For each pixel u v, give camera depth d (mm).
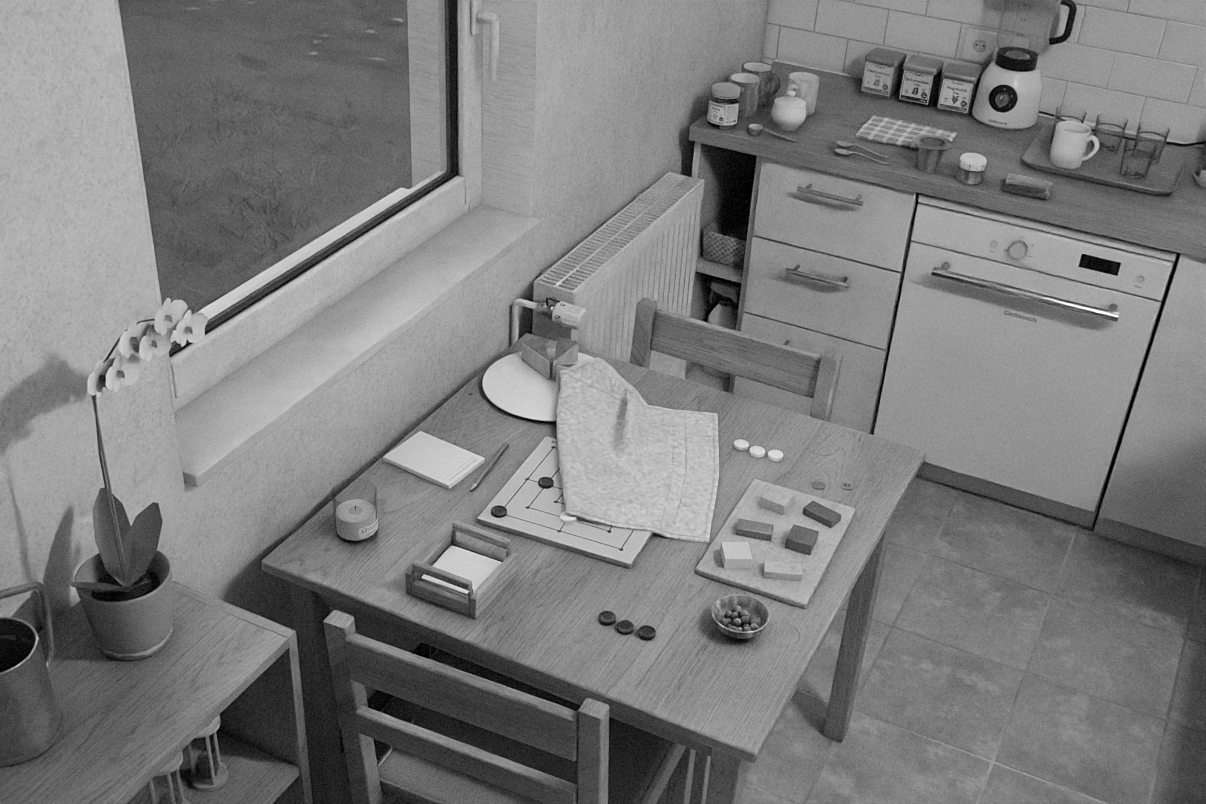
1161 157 3480
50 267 1759
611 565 2282
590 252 3112
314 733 2474
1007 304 3379
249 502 2315
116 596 1844
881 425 3708
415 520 2357
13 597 1874
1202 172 3320
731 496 2460
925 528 3637
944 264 3386
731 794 2058
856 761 2939
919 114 3660
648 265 3293
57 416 1848
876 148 3445
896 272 3475
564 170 3037
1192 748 3020
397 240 2685
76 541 1955
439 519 2362
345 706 2064
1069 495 3557
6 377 1746
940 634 3291
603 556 2285
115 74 1763
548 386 2714
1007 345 3432
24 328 1749
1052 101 3682
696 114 3666
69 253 1781
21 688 1665
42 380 1804
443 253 2793
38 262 1738
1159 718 3094
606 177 3254
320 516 2353
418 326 2656
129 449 2000
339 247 2546
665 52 3354
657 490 2428
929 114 3664
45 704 1711
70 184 1748
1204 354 3221
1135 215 3182
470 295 2811
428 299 2629
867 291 3533
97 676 1846
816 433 2644
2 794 1673
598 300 3077
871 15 3787
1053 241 3247
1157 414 3344
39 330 1774
